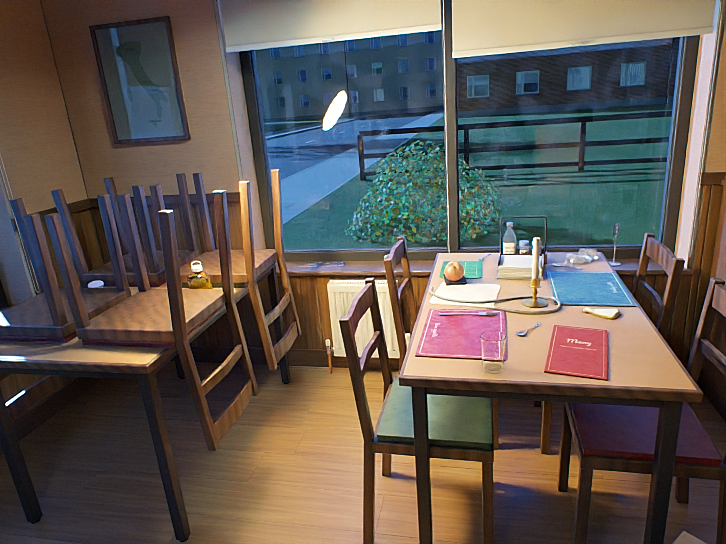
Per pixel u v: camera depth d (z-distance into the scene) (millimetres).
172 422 2611
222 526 1929
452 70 2548
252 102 2806
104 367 1639
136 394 2904
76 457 2395
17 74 2567
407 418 1709
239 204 2836
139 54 2669
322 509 1972
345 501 2003
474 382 1377
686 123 2408
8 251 2581
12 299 2675
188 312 1827
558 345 1518
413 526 1861
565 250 2709
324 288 2892
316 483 2110
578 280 2011
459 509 1921
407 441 1621
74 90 2828
